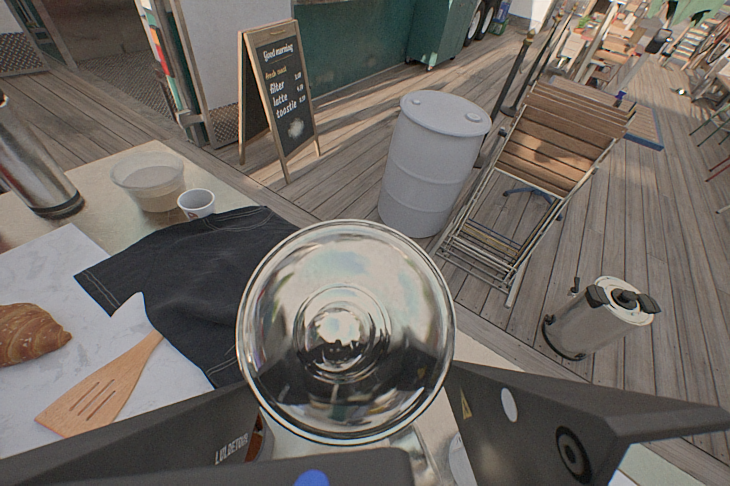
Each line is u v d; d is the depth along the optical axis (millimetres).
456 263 1762
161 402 386
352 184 2138
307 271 108
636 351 1571
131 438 58
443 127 1343
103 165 659
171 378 406
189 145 2143
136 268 504
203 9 1616
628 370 1489
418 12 3620
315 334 83
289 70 1769
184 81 1831
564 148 1326
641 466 425
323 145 2419
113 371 396
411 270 114
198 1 1579
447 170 1465
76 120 2129
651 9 2168
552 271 1870
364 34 3074
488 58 4978
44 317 403
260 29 1536
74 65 2607
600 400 52
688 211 2633
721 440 1329
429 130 1354
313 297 104
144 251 528
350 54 3045
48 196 531
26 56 2343
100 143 2005
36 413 359
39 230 526
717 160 3545
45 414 354
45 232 525
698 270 2104
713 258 2227
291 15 2043
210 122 1989
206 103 1900
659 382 1472
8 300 439
